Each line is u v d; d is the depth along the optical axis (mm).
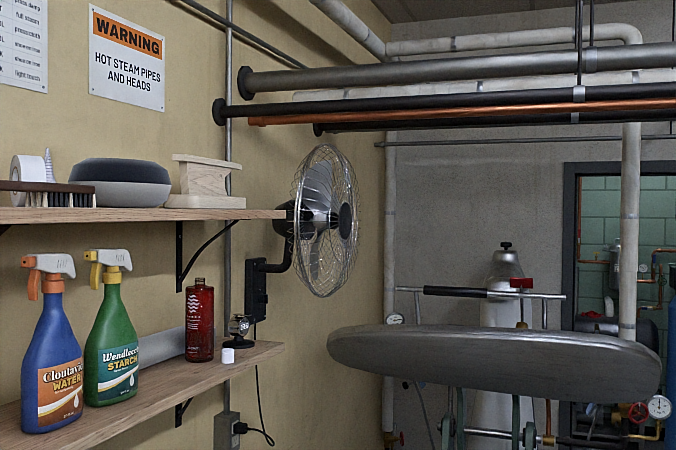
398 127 2277
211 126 1676
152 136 1434
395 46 2507
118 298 1082
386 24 3317
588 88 1374
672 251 4864
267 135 1997
